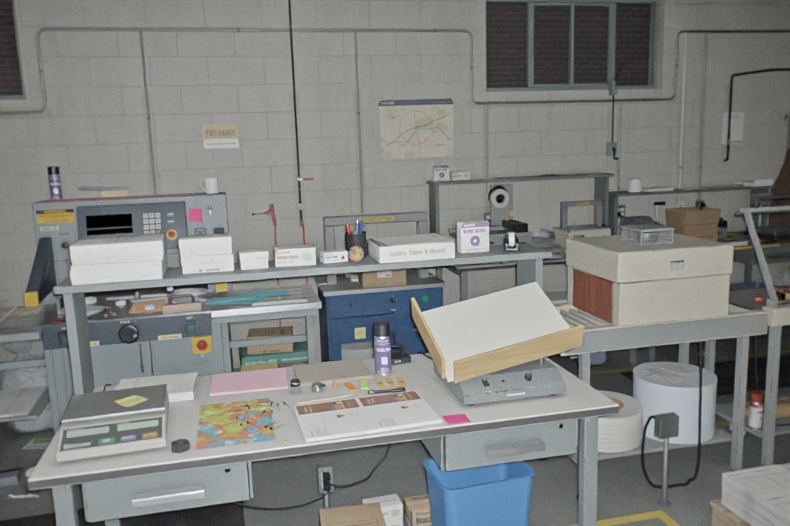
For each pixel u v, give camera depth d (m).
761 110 6.179
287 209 5.370
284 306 3.821
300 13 5.161
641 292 3.303
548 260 5.102
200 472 2.047
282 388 2.541
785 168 6.262
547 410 2.261
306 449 2.068
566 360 5.568
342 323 4.903
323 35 5.224
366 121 5.400
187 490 2.027
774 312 3.483
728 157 6.122
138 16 4.916
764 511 2.842
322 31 5.195
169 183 5.142
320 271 2.501
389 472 3.782
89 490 1.982
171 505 2.043
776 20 6.070
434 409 2.300
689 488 3.512
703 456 3.852
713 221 5.602
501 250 2.760
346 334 4.923
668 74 5.919
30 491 3.704
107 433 2.054
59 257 4.024
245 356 4.444
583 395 2.382
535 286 2.630
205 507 3.467
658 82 5.968
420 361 2.804
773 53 6.115
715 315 3.418
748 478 3.018
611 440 3.491
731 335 3.444
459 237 2.727
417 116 5.482
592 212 5.964
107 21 4.877
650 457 3.859
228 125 5.169
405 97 5.439
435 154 5.565
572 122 5.790
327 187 5.413
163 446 2.053
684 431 3.574
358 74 5.328
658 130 5.981
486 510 2.474
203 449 2.054
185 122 5.100
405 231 5.613
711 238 5.627
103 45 4.895
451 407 2.313
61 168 4.960
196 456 2.009
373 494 3.552
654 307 3.332
